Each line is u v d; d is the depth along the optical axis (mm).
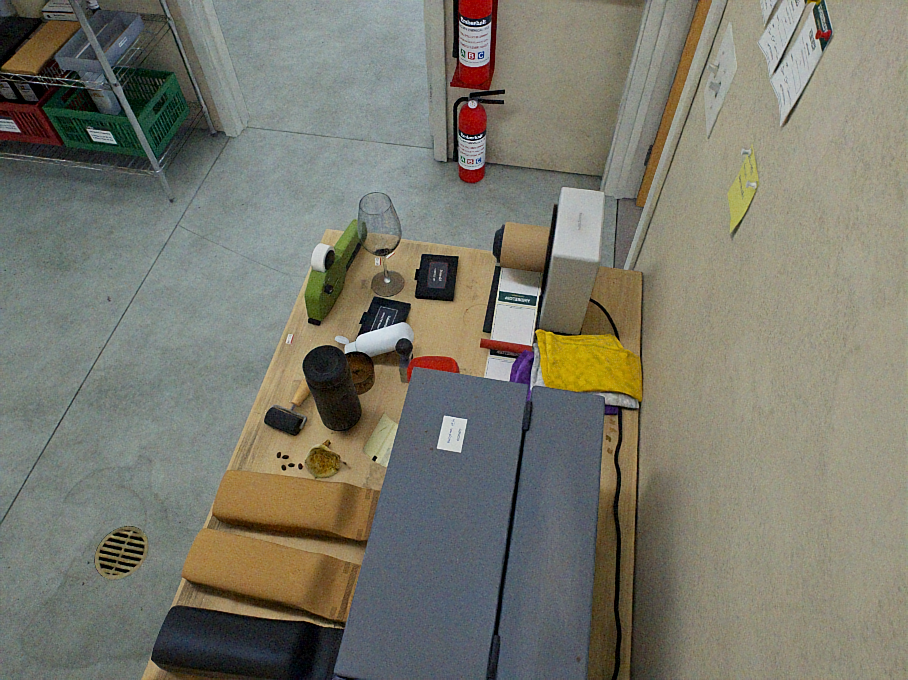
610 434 1104
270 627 886
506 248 1119
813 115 565
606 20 2042
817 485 458
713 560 648
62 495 1835
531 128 2442
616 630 925
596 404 800
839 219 486
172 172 2623
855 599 387
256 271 2313
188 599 954
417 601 670
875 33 470
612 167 2402
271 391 1158
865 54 482
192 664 853
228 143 2724
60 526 1783
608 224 2433
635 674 885
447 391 814
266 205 2506
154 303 2234
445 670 632
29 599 1671
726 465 654
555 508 725
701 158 966
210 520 1023
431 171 2611
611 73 2191
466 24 2026
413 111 2837
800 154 582
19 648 1603
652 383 1074
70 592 1682
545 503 728
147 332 2163
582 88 2260
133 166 2647
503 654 639
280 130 2770
